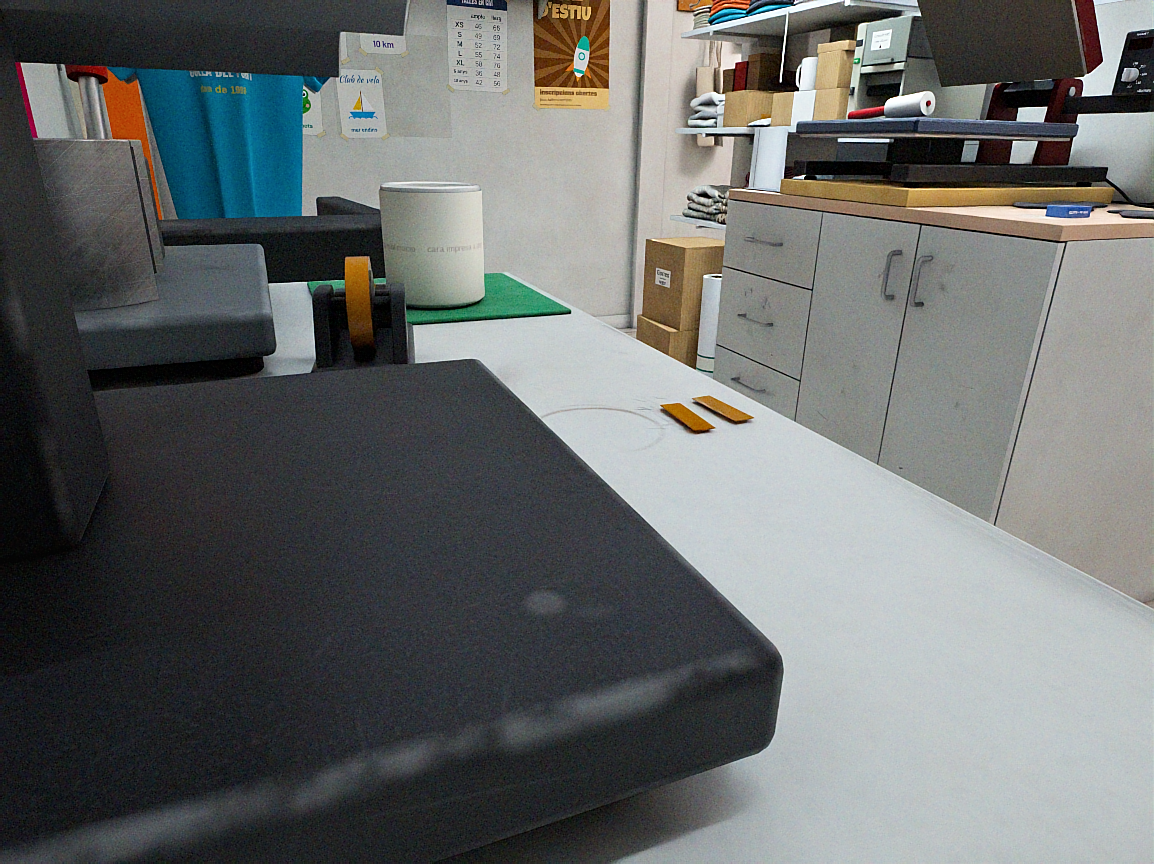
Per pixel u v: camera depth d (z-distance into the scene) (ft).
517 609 0.530
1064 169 5.735
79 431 0.628
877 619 0.749
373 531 0.632
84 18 0.657
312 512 0.662
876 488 1.038
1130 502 5.417
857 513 0.966
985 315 4.679
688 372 1.551
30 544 0.575
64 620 0.509
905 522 0.945
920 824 0.522
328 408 0.918
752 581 0.810
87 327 1.319
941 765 0.573
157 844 0.360
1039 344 4.441
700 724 0.478
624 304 14.565
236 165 7.171
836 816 0.527
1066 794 0.549
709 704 0.475
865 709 0.628
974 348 4.783
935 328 5.046
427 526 0.642
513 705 0.440
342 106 11.491
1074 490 5.090
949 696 0.645
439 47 11.727
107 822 0.361
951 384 4.982
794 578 0.817
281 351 1.647
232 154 7.135
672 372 1.549
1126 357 4.795
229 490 0.700
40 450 0.556
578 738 0.441
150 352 1.368
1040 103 6.115
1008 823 0.524
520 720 0.432
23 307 0.530
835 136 5.795
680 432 1.227
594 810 0.528
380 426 0.864
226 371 1.462
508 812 0.439
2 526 0.563
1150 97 5.360
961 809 0.535
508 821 0.442
